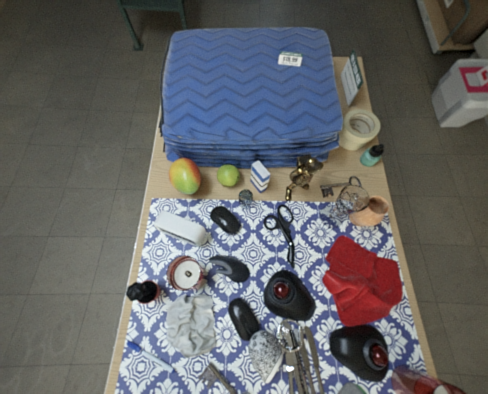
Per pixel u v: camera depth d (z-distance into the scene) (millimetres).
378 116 1775
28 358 1204
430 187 1569
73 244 1402
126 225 1447
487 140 1704
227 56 742
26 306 1285
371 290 627
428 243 1436
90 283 1326
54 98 1786
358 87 804
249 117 665
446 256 1410
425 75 1921
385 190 764
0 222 1445
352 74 841
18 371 1186
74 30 2043
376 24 2130
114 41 2012
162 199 741
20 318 1265
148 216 721
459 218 1495
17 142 1645
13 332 1243
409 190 1560
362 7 2209
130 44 2005
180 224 634
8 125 1692
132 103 1787
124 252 1388
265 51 750
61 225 1442
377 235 709
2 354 1210
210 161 760
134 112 1758
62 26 2055
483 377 1206
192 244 678
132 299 516
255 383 574
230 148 680
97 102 1783
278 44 763
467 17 1851
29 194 1511
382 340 603
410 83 1891
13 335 1238
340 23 2134
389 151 1666
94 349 1216
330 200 749
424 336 618
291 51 750
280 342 591
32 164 1587
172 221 637
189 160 686
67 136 1671
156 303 633
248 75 711
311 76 712
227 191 755
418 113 1787
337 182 773
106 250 1392
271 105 677
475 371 1214
